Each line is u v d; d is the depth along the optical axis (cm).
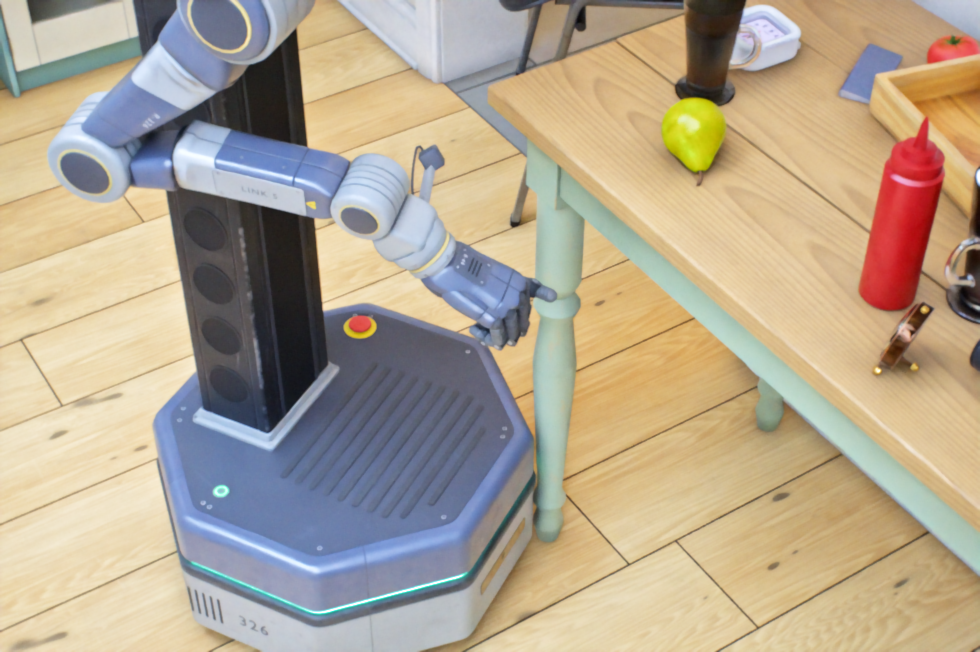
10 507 234.8
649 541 230.3
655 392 254.0
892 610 221.0
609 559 227.7
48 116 312.8
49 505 235.2
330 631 202.0
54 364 258.4
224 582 204.0
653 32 189.5
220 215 185.8
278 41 141.7
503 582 219.8
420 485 204.8
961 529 141.6
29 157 302.3
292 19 142.4
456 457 208.8
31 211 289.5
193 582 208.0
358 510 201.7
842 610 221.0
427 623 207.7
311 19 341.5
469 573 205.0
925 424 139.4
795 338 148.0
